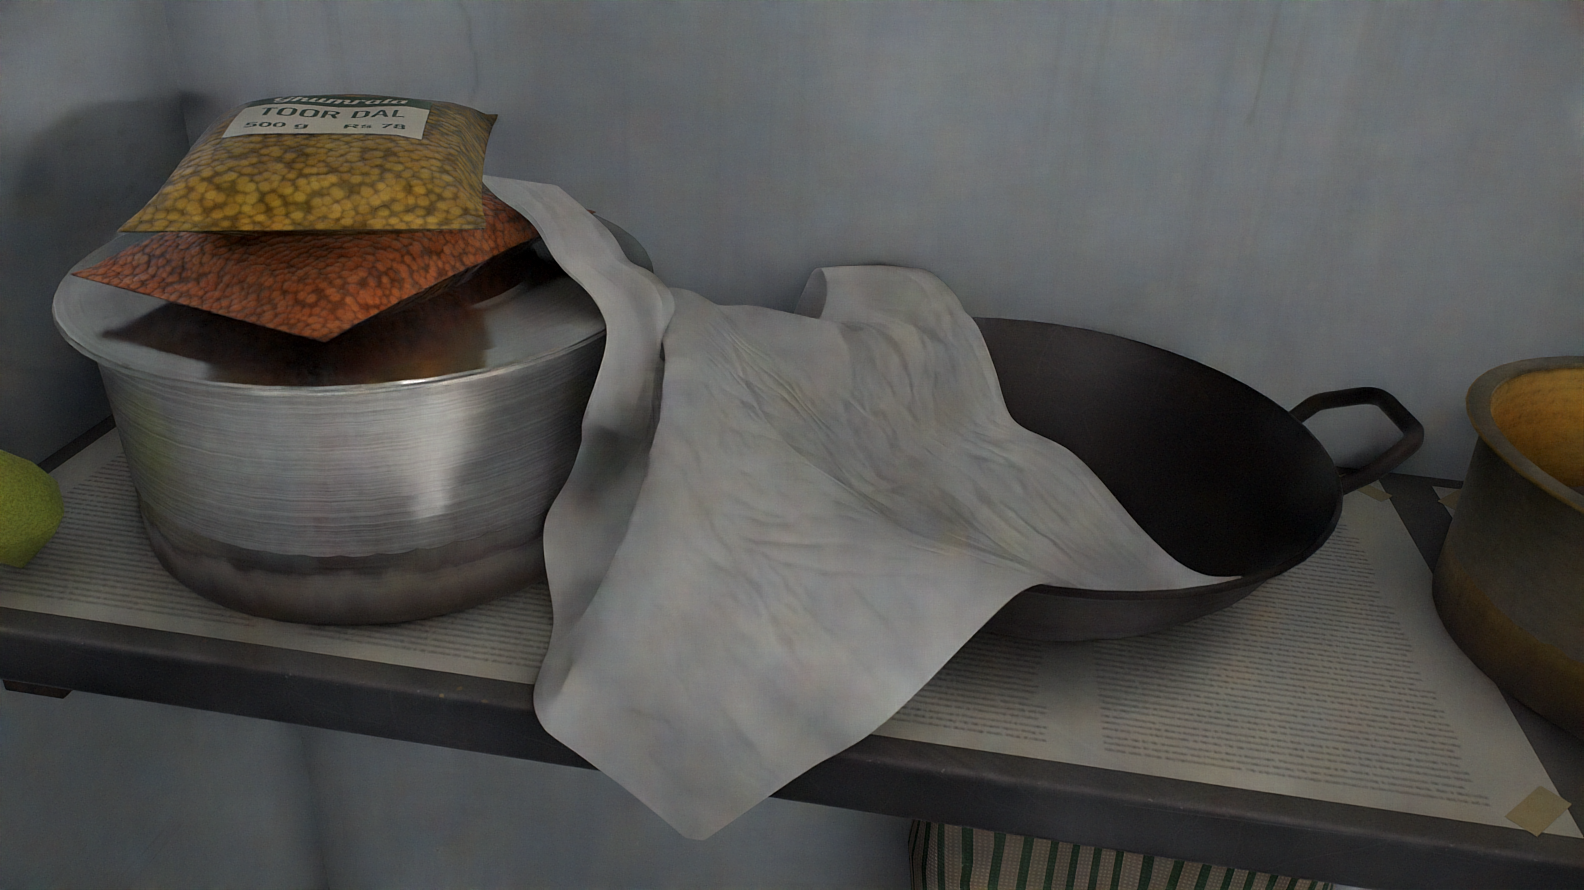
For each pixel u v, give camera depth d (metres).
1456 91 0.607
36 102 0.603
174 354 0.462
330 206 0.467
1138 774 0.468
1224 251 0.662
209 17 0.688
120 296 0.509
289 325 0.453
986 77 0.638
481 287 0.537
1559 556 0.486
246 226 0.455
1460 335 0.664
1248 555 0.535
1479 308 0.656
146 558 0.558
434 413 0.478
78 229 0.643
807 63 0.649
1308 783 0.468
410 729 0.497
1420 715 0.509
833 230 0.691
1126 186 0.654
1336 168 0.633
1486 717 0.510
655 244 0.712
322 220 0.462
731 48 0.651
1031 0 0.617
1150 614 0.454
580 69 0.669
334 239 0.488
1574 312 0.649
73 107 0.629
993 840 0.808
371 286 0.475
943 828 0.812
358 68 0.689
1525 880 0.445
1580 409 0.604
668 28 0.651
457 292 0.530
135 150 0.680
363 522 0.492
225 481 0.483
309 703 0.498
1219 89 0.623
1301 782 0.469
